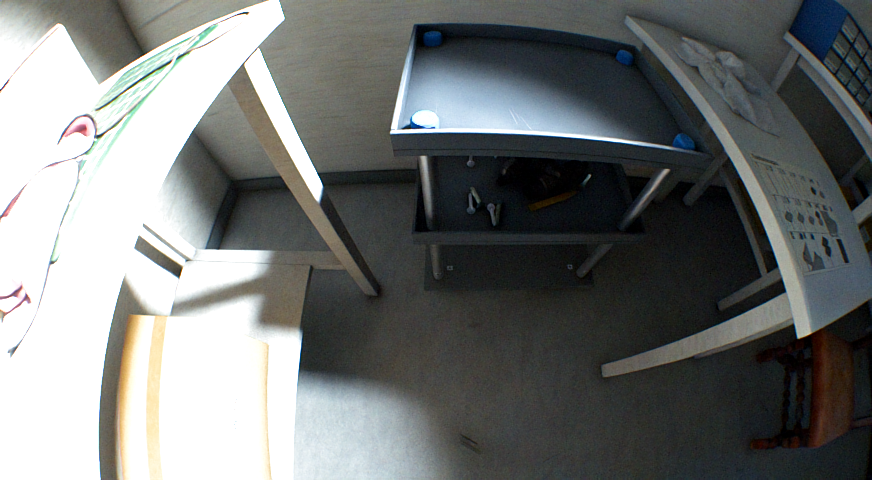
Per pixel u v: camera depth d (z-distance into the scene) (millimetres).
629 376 815
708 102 361
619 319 908
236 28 210
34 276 72
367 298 962
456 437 758
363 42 670
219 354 452
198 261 750
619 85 479
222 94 746
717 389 749
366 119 908
